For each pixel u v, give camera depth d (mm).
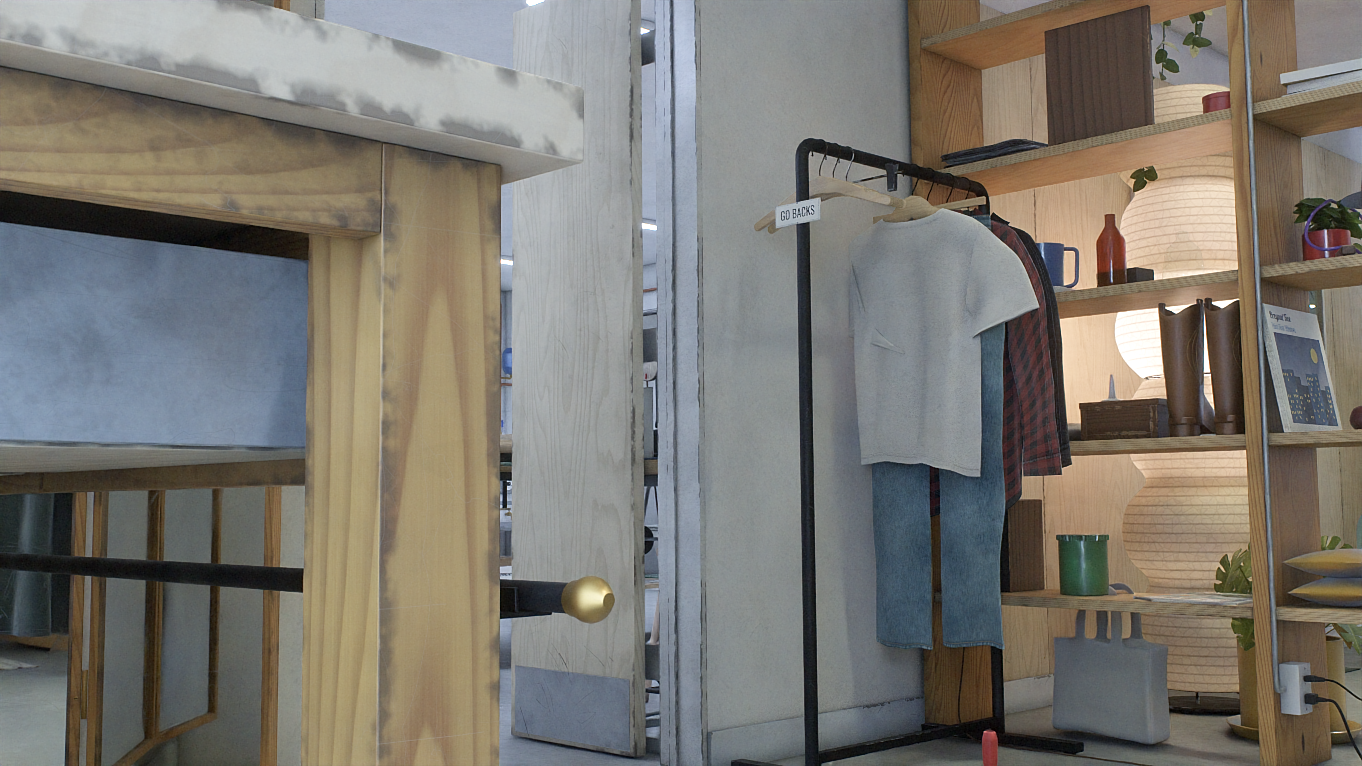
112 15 549
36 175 554
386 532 653
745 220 3628
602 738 3645
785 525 3652
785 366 3696
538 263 3953
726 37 3627
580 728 3709
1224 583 3820
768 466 3622
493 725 688
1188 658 4185
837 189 3334
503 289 11776
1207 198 4294
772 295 3680
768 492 3615
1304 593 3301
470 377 693
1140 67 3696
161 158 590
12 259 633
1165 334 3542
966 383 3494
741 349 3582
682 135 3556
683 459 3486
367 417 663
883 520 3721
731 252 3582
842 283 3886
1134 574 4891
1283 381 3332
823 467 3774
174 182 594
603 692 3652
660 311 3577
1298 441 3282
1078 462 4684
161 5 564
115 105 578
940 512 3608
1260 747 3301
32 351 636
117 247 667
